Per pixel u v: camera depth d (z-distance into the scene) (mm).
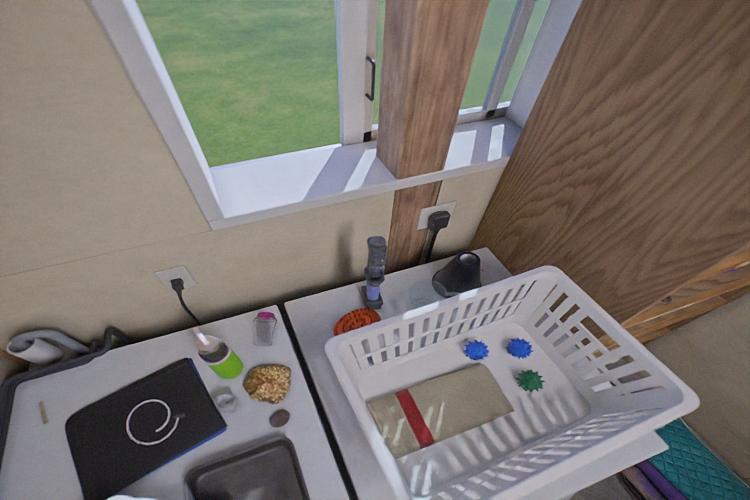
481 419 902
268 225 992
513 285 930
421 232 1284
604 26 731
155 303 1104
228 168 1042
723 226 664
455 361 1028
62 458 867
